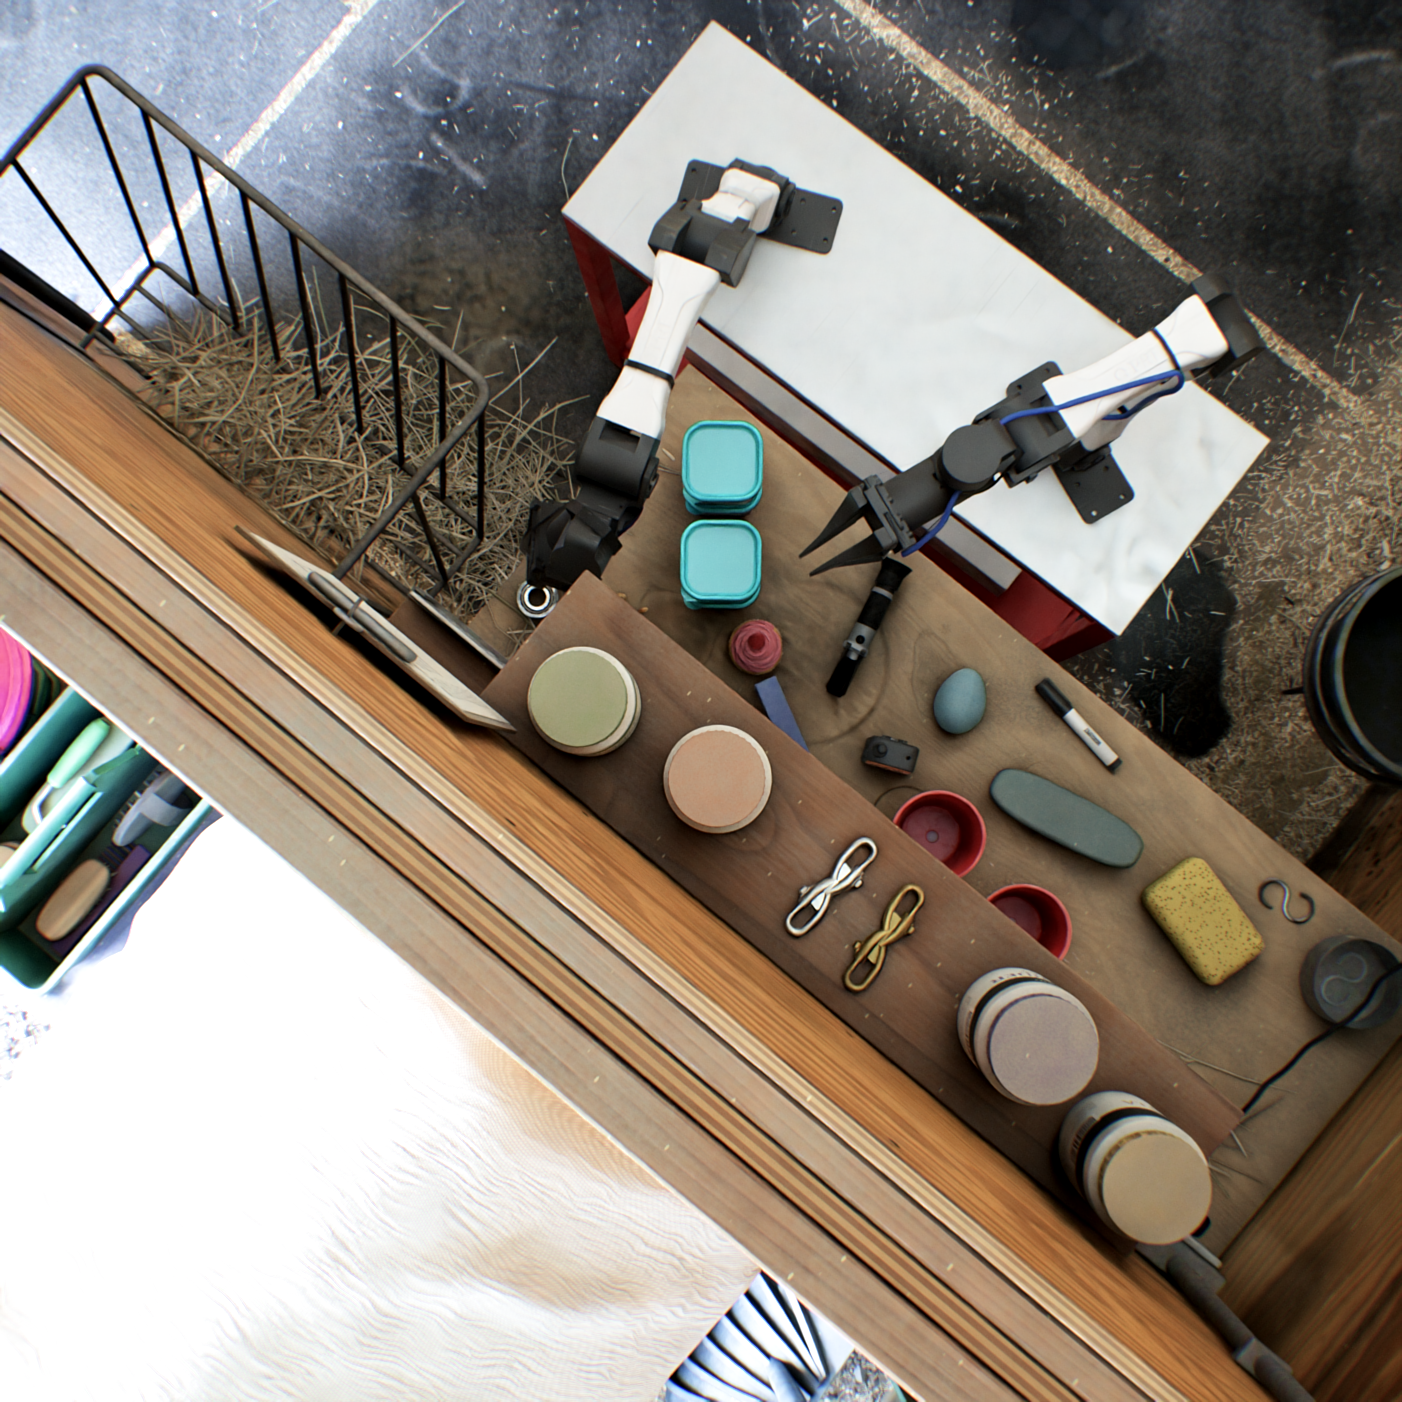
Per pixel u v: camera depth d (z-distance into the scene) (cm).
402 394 312.0
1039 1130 168.9
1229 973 215.1
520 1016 107.6
